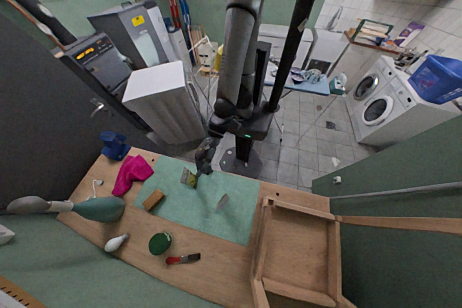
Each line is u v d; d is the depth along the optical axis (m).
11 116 0.416
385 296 0.489
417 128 1.236
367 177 0.782
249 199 0.612
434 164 0.449
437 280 0.361
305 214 0.556
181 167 0.699
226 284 0.456
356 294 0.622
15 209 0.260
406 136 1.381
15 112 0.423
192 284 0.455
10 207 0.256
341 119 2.002
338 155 1.673
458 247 0.339
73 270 0.337
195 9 2.101
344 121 1.980
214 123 0.359
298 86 1.026
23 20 0.822
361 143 1.767
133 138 1.077
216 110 0.350
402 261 0.474
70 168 0.676
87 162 0.766
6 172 0.435
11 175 0.448
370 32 1.413
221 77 0.306
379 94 1.485
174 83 1.080
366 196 0.690
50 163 0.576
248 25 0.247
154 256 0.499
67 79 0.558
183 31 2.503
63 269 0.323
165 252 0.507
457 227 0.193
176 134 1.586
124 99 0.999
